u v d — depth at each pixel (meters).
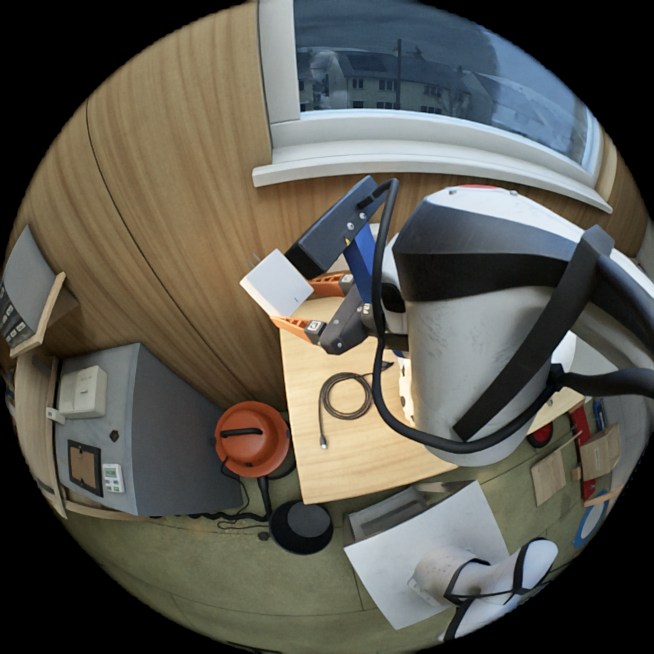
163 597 0.608
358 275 0.254
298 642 0.553
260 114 0.283
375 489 0.431
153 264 0.460
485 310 0.096
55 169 0.169
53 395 0.531
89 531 0.745
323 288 0.382
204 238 0.447
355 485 0.437
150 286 0.505
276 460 0.944
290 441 1.006
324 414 0.513
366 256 0.237
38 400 0.429
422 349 0.134
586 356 0.536
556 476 1.032
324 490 0.434
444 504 0.528
